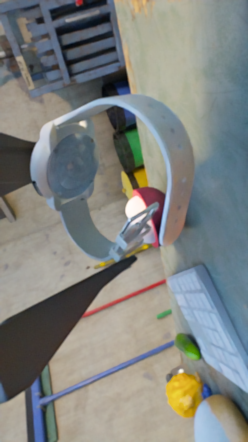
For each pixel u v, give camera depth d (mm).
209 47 132
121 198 2595
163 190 286
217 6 117
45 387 1481
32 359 91
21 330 93
